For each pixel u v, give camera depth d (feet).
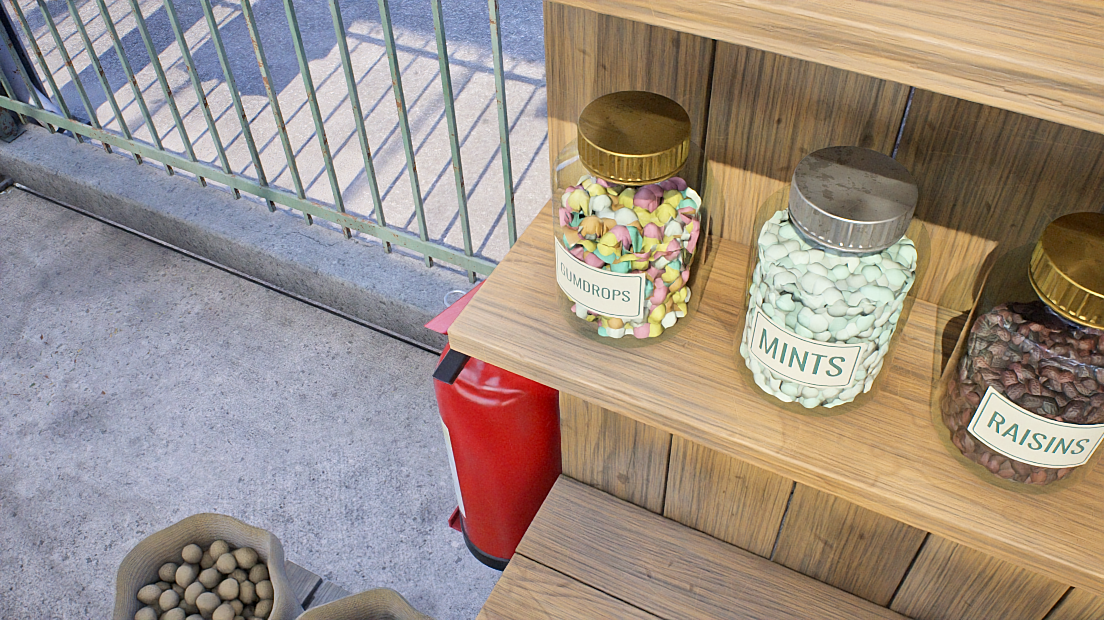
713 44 1.893
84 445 7.072
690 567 3.115
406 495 6.685
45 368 7.633
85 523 6.588
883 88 1.766
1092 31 0.996
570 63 2.088
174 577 4.637
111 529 6.549
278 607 4.352
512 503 3.612
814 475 1.776
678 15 1.119
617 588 3.071
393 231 7.248
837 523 2.803
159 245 8.684
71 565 6.355
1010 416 1.573
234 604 4.554
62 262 8.540
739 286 2.108
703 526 3.189
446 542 6.412
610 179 1.716
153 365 7.620
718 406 1.875
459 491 3.730
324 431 7.103
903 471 1.753
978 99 1.010
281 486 6.768
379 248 7.891
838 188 1.578
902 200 1.552
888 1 1.049
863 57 1.042
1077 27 1.003
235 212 8.288
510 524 3.731
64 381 7.528
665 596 3.045
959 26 1.008
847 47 1.043
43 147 9.108
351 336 7.776
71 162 8.912
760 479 2.840
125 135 8.209
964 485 1.726
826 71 1.799
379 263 7.762
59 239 8.770
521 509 3.658
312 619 4.303
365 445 7.001
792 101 1.882
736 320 2.036
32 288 8.311
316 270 7.746
